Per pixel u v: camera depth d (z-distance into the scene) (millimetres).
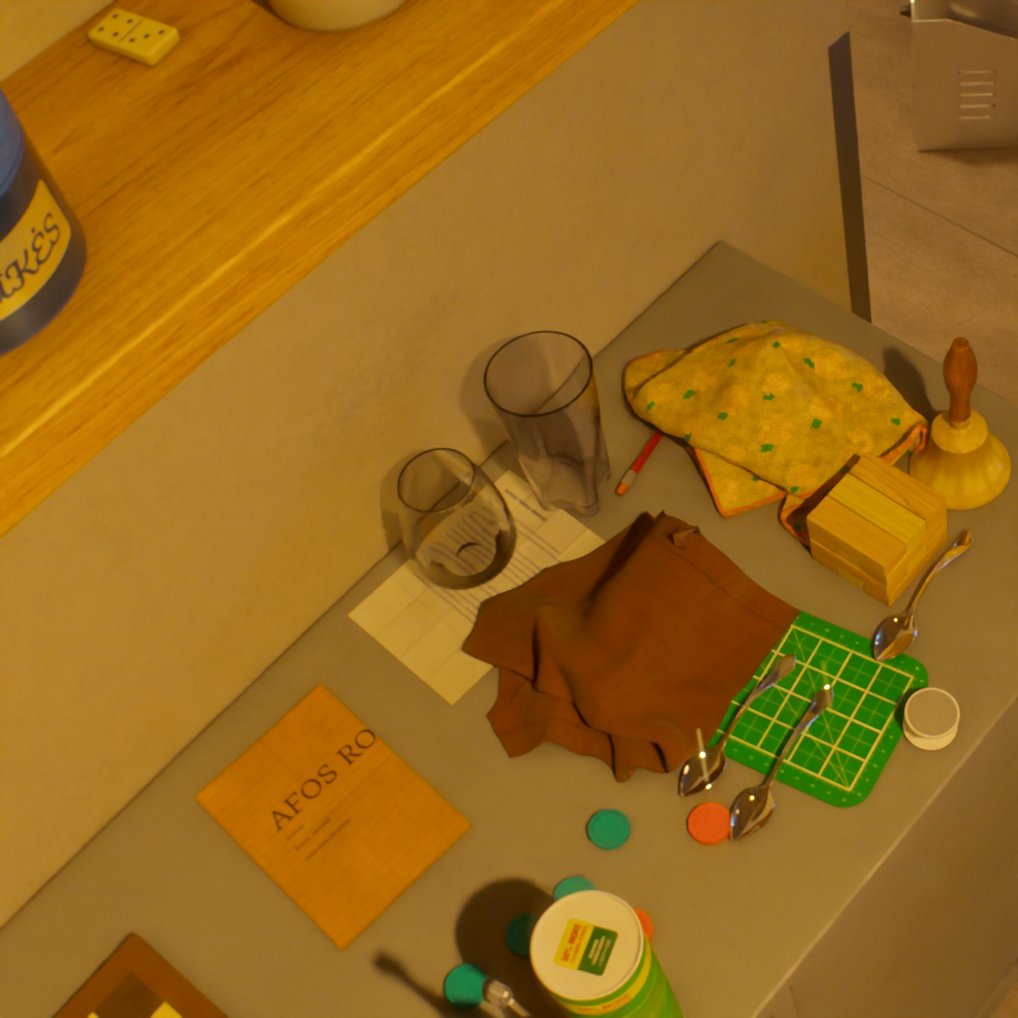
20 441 711
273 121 813
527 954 1139
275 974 1147
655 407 1356
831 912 1148
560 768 1224
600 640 1229
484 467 1383
